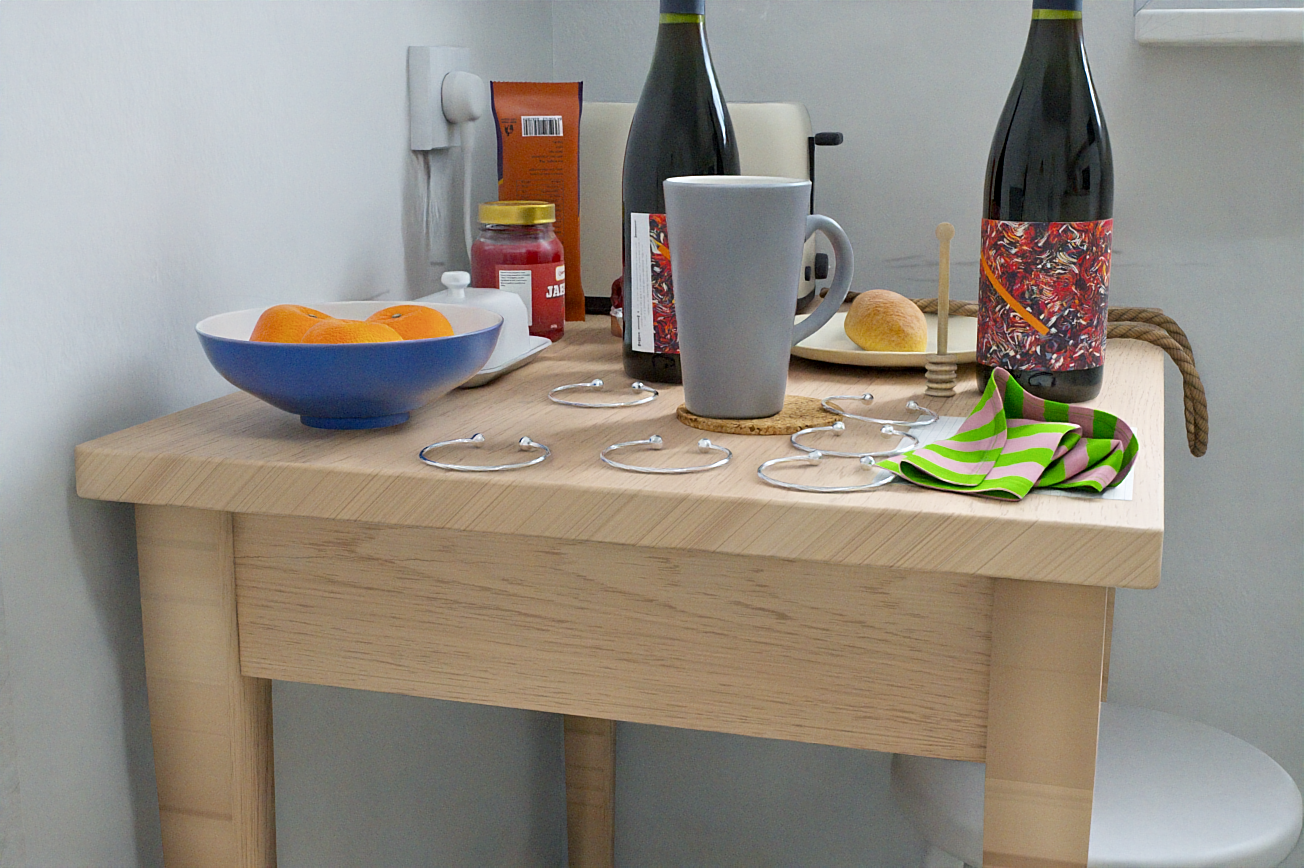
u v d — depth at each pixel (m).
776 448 0.899
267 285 1.122
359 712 1.298
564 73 1.617
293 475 0.864
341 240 1.220
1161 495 0.800
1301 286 1.455
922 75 1.516
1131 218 1.486
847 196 1.559
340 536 0.910
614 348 1.238
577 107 1.328
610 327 1.344
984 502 0.783
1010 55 1.489
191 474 0.883
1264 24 1.284
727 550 0.800
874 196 1.551
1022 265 1.004
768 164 1.357
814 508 0.783
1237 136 1.445
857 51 1.529
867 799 1.676
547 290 1.242
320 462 0.866
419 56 1.306
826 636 0.836
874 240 1.559
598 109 1.380
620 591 0.866
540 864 1.730
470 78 1.331
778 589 0.839
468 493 0.836
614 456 0.880
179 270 1.019
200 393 1.050
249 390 0.919
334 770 1.262
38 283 0.890
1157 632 1.554
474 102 1.334
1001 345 1.022
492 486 0.831
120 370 0.967
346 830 1.288
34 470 0.897
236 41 1.065
